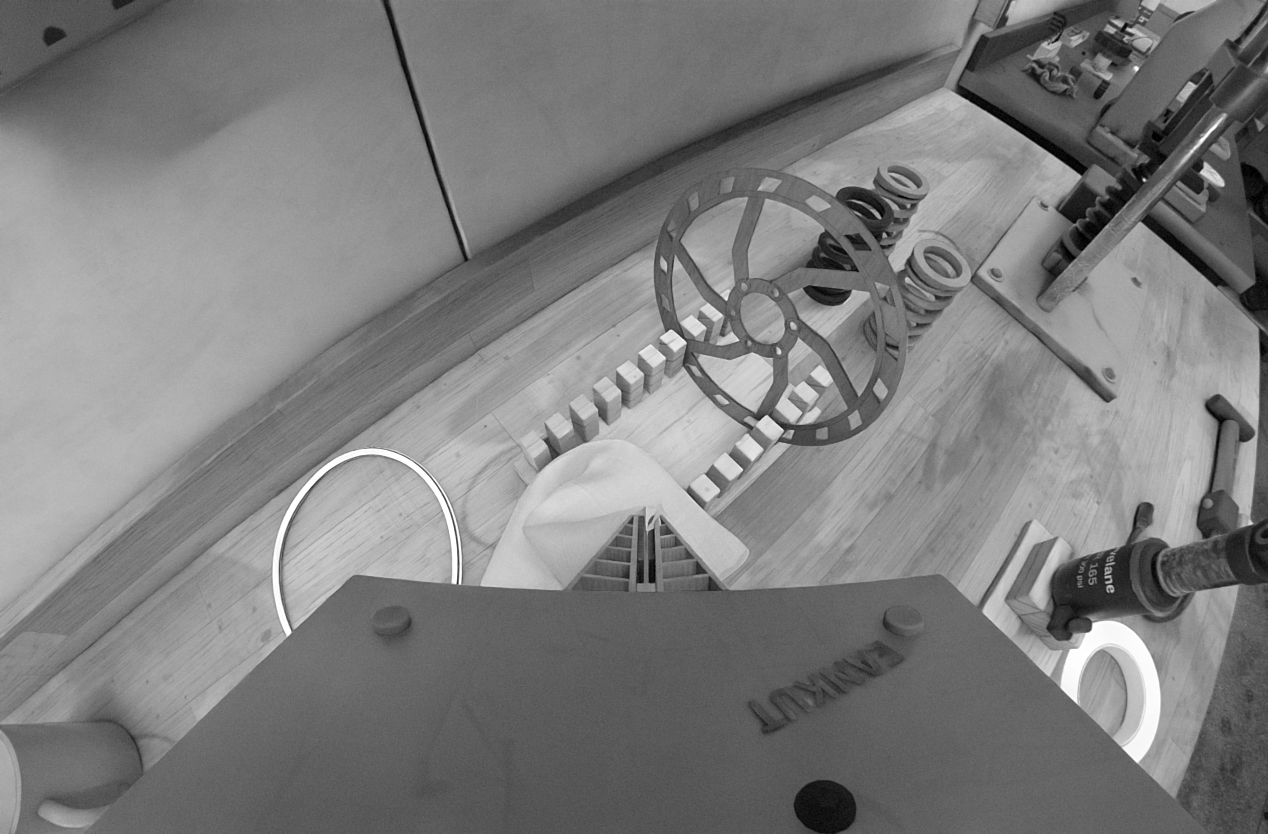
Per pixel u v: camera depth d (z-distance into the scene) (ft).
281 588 0.955
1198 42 1.400
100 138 0.417
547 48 0.823
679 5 0.927
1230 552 0.467
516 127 0.923
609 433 1.132
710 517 0.941
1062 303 1.375
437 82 0.734
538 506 0.906
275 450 0.971
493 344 1.294
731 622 0.221
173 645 0.866
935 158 1.835
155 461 0.795
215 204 0.605
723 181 1.497
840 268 1.400
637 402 1.159
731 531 1.064
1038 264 1.463
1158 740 0.750
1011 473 1.127
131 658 0.834
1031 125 2.346
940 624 0.199
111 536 0.741
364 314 0.995
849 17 1.343
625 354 1.284
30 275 0.437
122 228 0.512
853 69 1.620
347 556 1.010
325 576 0.984
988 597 0.946
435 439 1.158
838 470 1.135
